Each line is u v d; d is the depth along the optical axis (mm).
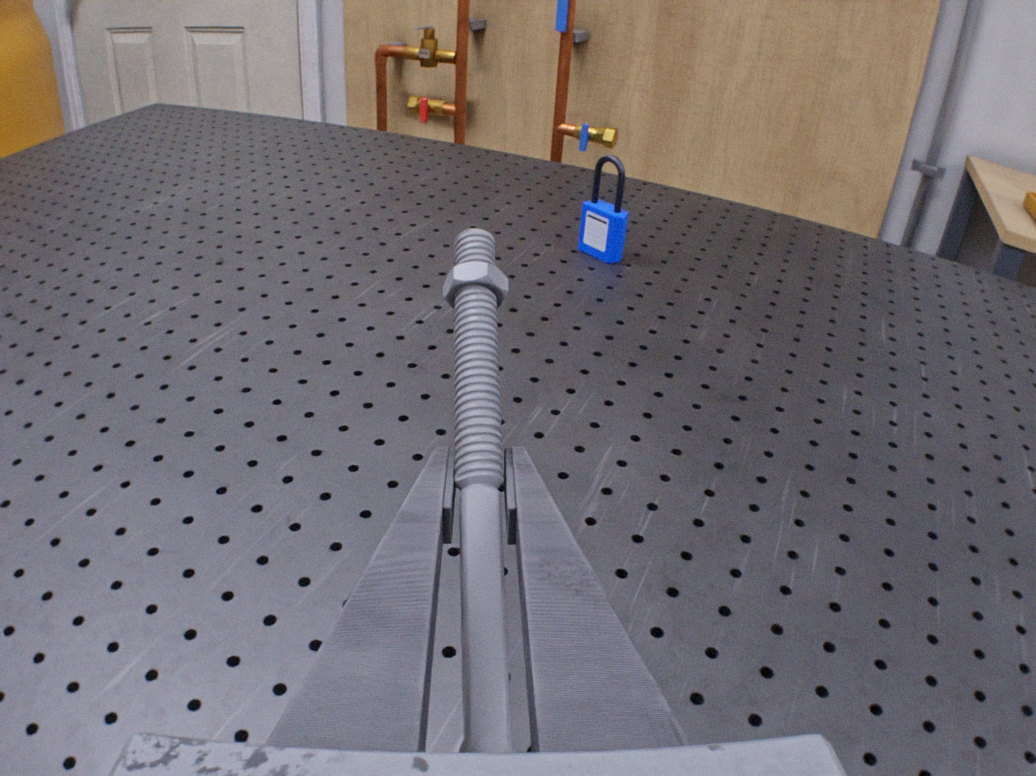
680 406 435
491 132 1322
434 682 272
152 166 775
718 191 1192
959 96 942
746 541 350
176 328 477
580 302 537
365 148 839
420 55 1211
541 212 687
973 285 634
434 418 411
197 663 268
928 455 410
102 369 431
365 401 420
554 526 148
